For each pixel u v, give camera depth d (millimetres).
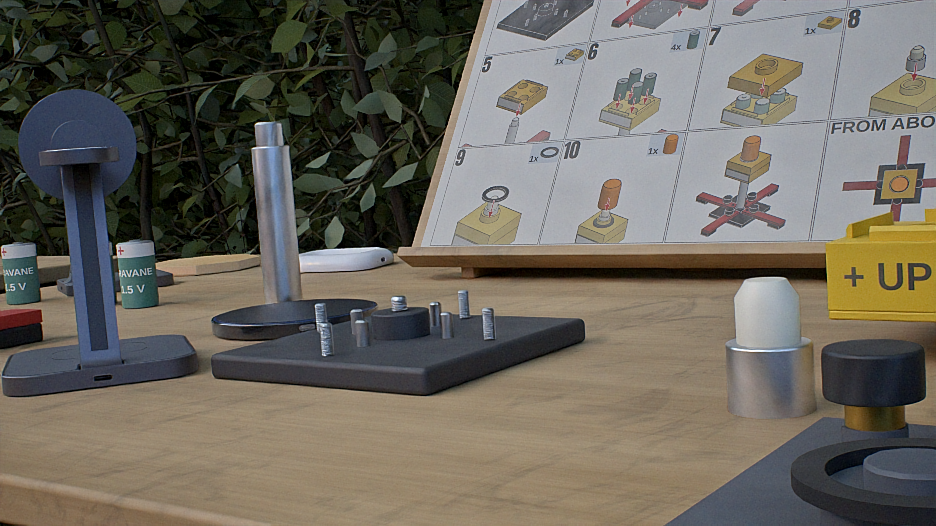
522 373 501
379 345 529
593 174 840
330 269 1009
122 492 359
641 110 841
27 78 2543
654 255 766
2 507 392
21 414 491
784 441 362
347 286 892
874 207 707
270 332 645
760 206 751
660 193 799
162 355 560
